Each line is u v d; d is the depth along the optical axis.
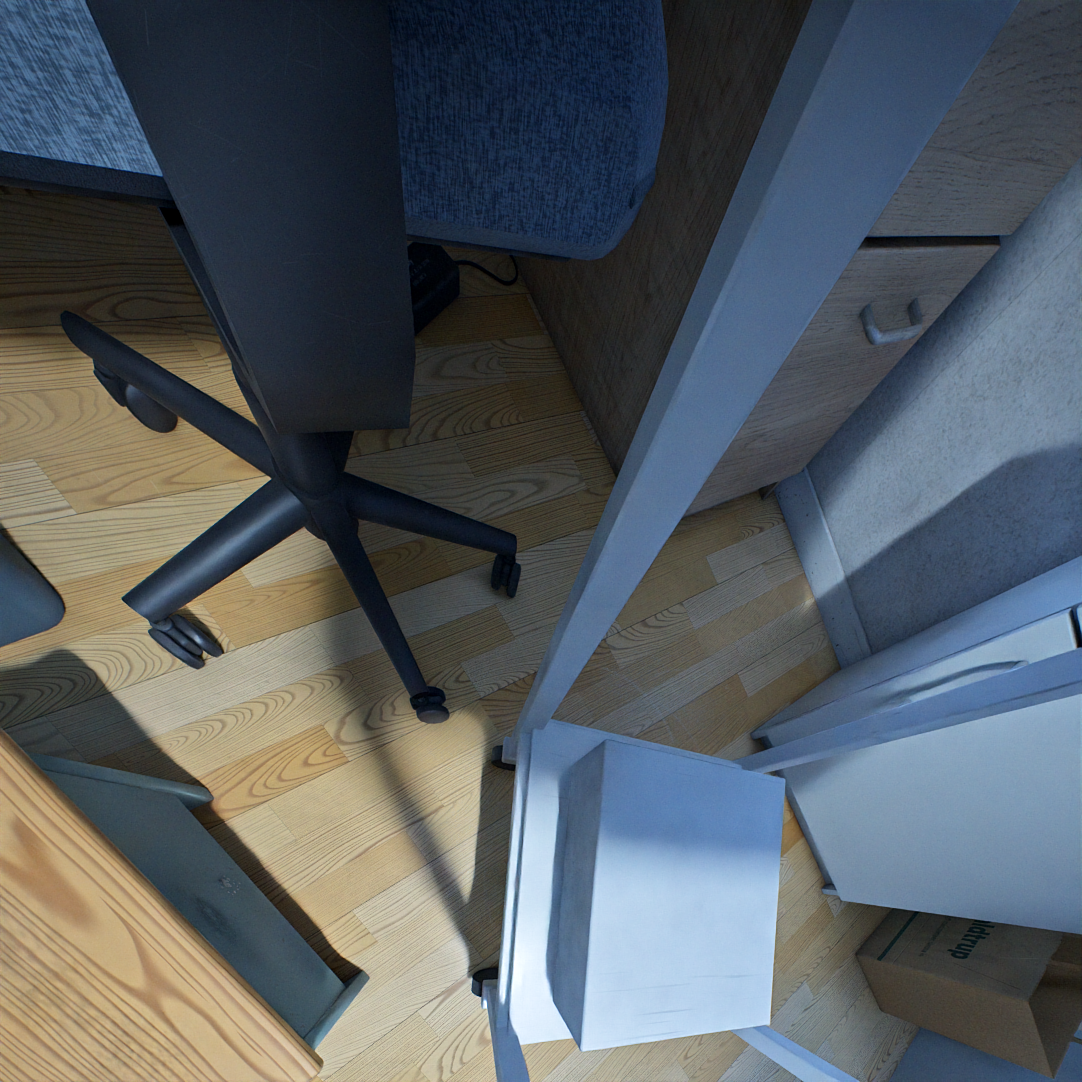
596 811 0.295
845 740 0.347
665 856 0.312
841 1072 0.342
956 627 0.571
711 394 0.097
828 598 0.827
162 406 0.399
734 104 0.334
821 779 0.679
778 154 0.066
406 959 0.520
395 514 0.418
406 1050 0.521
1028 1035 0.669
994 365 0.517
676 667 0.699
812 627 0.848
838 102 0.059
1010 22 0.246
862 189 0.067
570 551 0.612
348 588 0.489
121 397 0.380
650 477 0.120
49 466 0.384
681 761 0.318
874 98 0.059
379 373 0.137
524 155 0.142
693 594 0.713
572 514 0.613
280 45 0.076
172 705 0.422
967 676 0.440
